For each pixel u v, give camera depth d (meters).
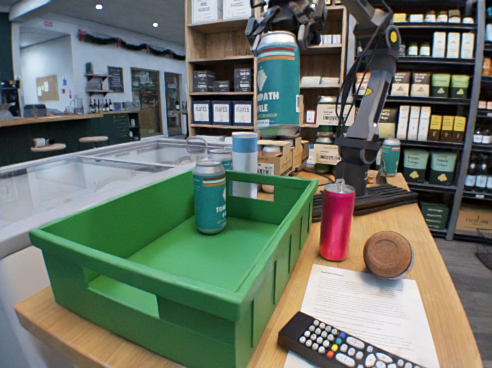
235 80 2.582
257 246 0.526
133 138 6.979
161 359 0.287
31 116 2.949
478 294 1.505
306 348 0.283
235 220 0.642
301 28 0.407
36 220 0.443
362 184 0.706
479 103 1.902
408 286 0.412
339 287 0.415
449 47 1.886
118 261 0.266
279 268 0.363
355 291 0.405
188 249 0.513
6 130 2.629
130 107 6.763
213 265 0.463
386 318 0.348
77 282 0.316
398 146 1.028
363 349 0.278
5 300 0.387
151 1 4.775
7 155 2.670
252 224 0.622
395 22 1.962
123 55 6.811
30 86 6.317
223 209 0.569
